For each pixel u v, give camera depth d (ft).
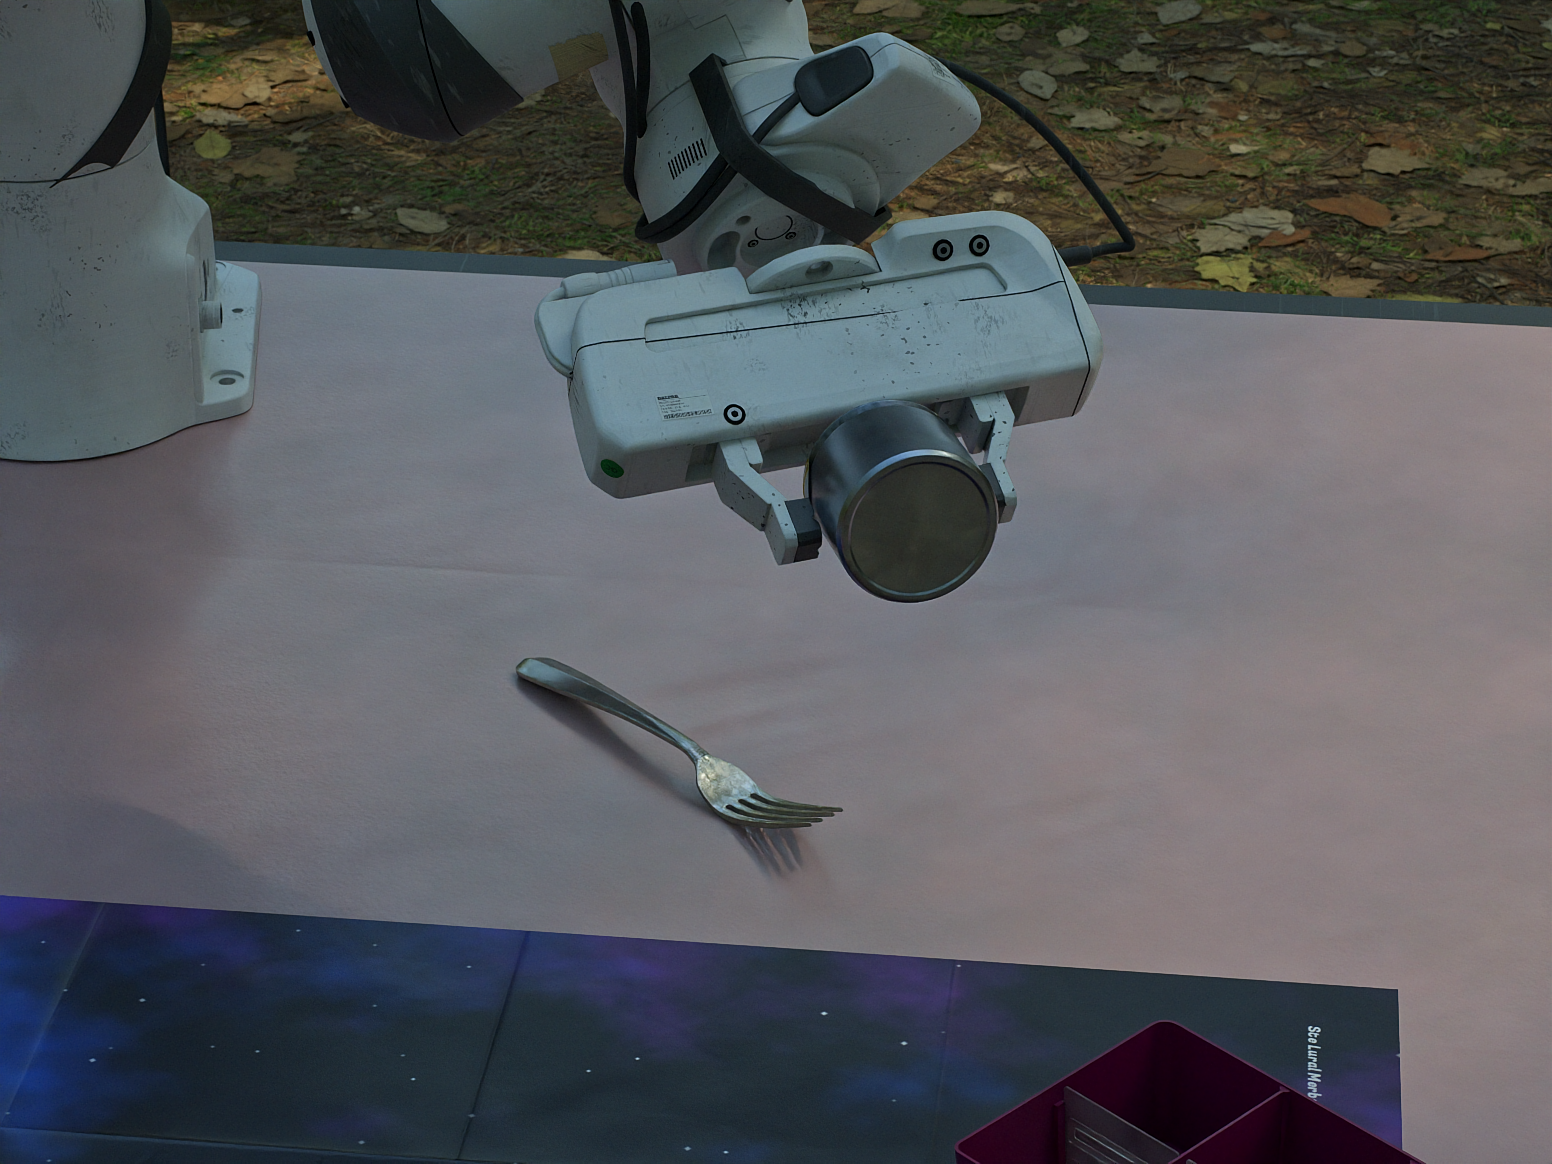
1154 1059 4.767
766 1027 5.043
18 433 6.352
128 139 6.228
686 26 4.966
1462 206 14.468
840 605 5.969
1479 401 6.546
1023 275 4.974
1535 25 15.967
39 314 6.281
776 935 5.221
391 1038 5.023
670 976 5.139
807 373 4.840
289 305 6.864
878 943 5.205
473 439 6.433
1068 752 5.610
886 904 5.283
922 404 4.867
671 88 4.999
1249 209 14.423
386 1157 4.814
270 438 6.437
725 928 5.235
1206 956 5.179
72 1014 5.068
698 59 4.997
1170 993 5.106
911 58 4.891
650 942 5.205
